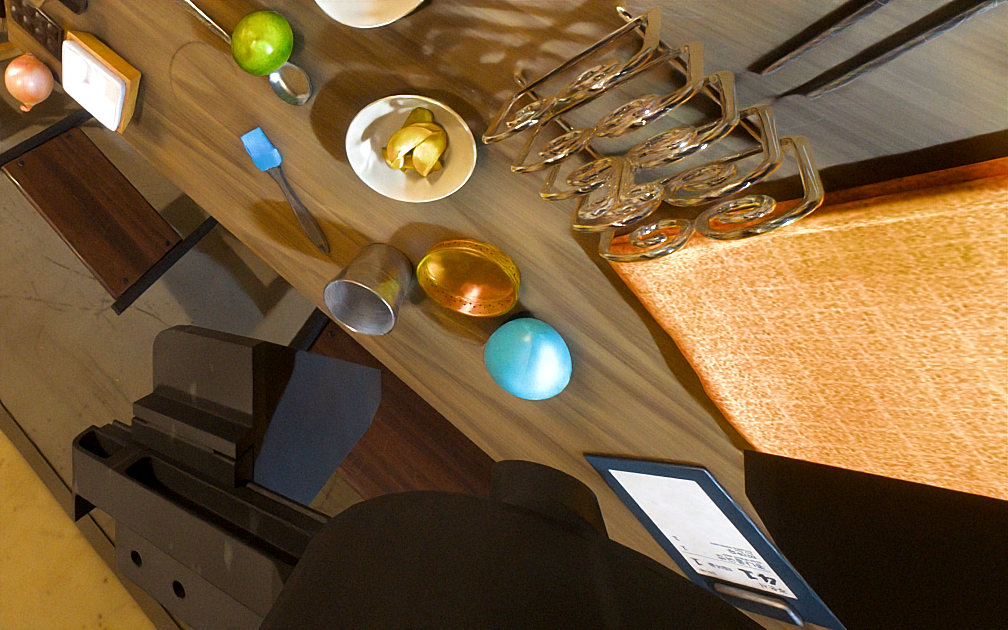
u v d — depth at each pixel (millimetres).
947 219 203
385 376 598
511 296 380
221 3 427
